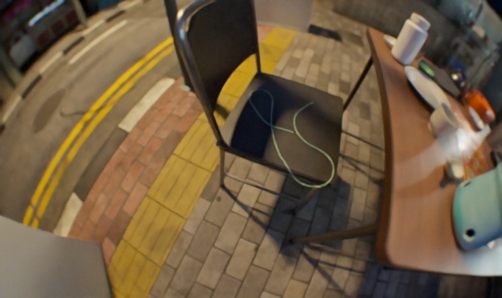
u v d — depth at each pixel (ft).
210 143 3.590
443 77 1.207
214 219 2.861
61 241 1.487
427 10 4.931
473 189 0.405
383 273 2.256
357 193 3.100
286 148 1.777
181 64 3.774
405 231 0.526
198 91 1.261
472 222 0.349
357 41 6.640
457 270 0.357
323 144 1.812
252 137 1.833
